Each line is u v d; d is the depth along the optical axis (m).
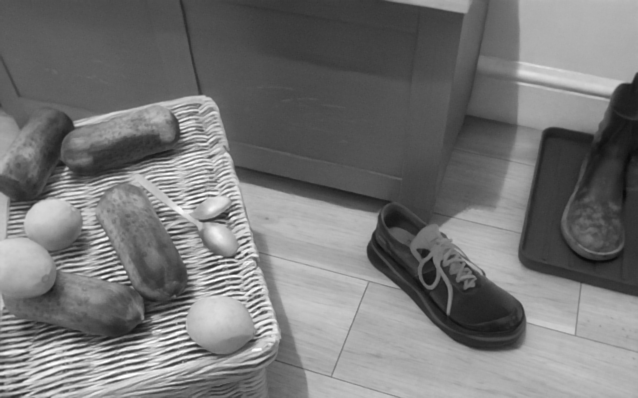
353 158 1.032
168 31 0.948
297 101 0.978
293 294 1.015
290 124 1.021
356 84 0.917
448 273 0.936
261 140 1.071
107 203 0.603
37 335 0.590
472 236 1.095
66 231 0.615
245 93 1.001
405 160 0.992
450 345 0.952
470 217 1.125
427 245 0.945
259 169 1.122
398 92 0.903
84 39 1.024
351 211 1.136
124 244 0.585
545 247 1.067
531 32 1.152
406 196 1.052
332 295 1.014
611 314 0.987
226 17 0.900
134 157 0.722
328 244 1.085
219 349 0.540
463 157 1.231
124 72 1.053
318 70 0.920
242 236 0.657
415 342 0.955
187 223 0.679
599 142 1.078
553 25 1.128
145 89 1.068
